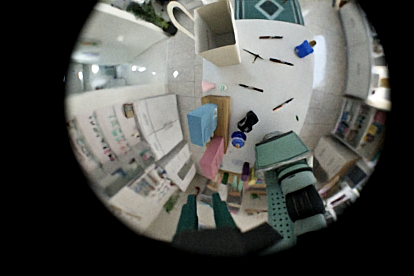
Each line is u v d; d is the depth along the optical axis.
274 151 0.294
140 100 0.807
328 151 0.638
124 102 0.672
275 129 0.425
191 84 1.356
